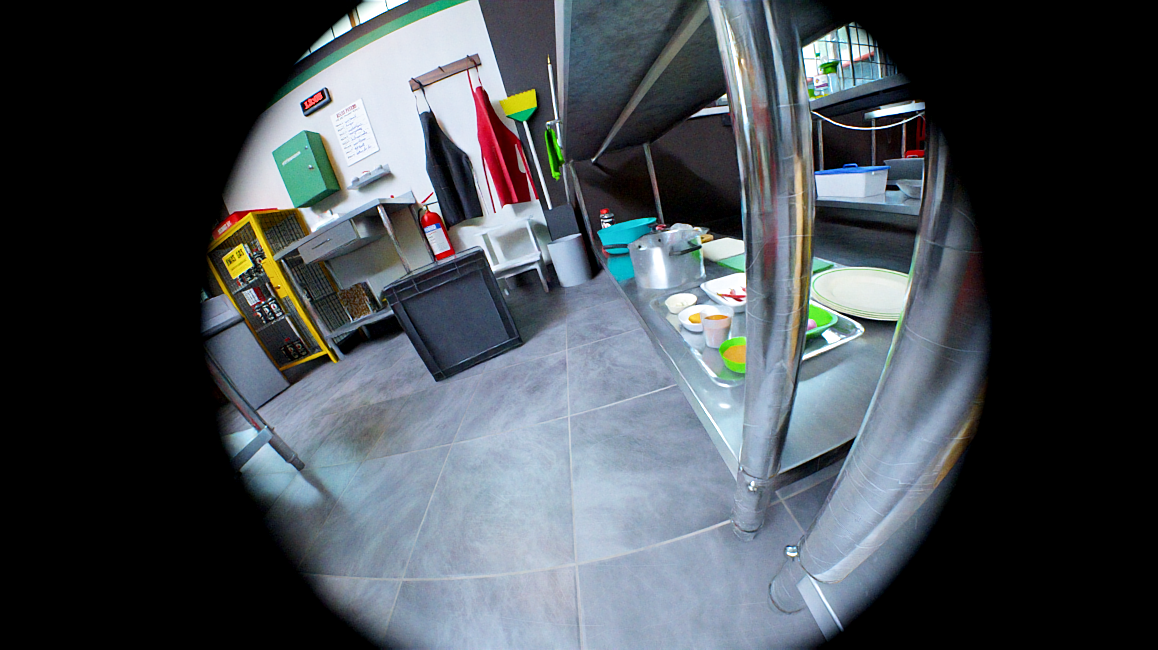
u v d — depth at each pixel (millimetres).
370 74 1288
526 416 698
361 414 913
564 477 502
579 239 1612
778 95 96
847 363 310
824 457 229
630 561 337
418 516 471
